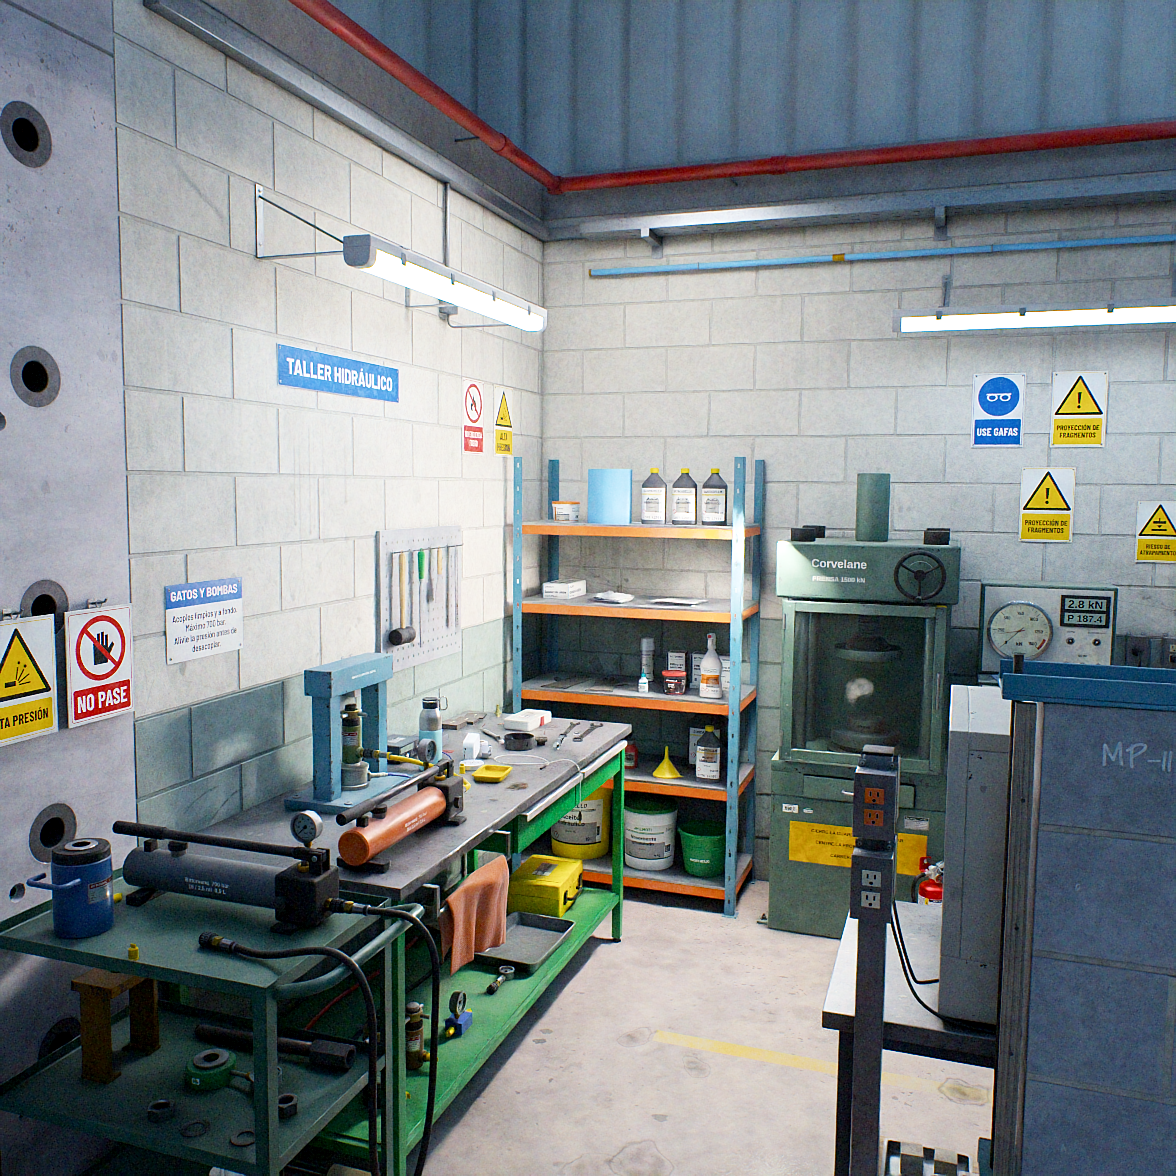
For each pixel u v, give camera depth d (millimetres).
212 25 2669
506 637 4690
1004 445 4321
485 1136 2909
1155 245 4087
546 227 4811
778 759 4223
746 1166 2791
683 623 4837
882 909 1882
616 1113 3021
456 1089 2804
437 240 3941
